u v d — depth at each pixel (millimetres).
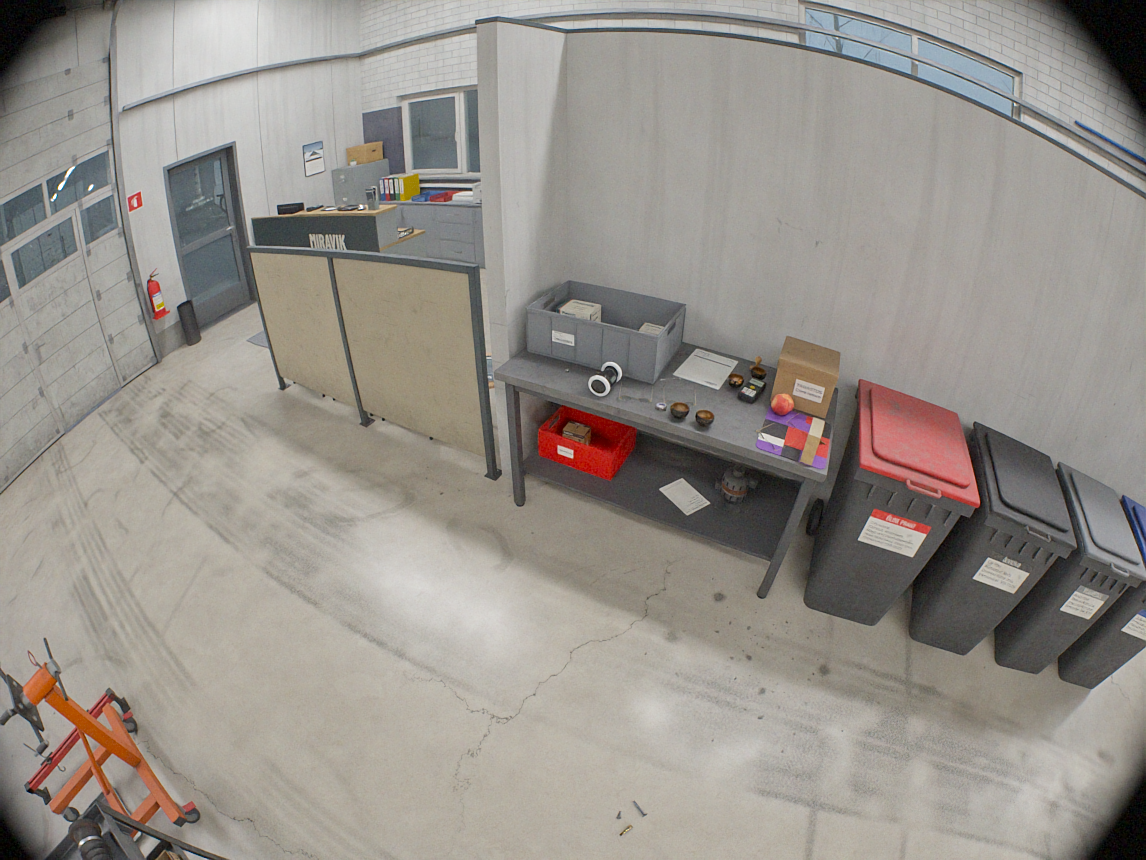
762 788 1489
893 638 1942
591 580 2335
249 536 2484
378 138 5670
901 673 1785
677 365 2261
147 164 3247
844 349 2086
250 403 3554
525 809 1487
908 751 1468
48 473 2817
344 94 5126
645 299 2351
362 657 1973
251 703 1712
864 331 1987
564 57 1895
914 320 1819
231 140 4075
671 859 1301
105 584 2058
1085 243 1061
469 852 1334
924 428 1684
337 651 1985
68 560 2131
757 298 2189
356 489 2808
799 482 2439
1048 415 1564
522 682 1921
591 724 1771
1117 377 1190
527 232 2183
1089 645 1264
